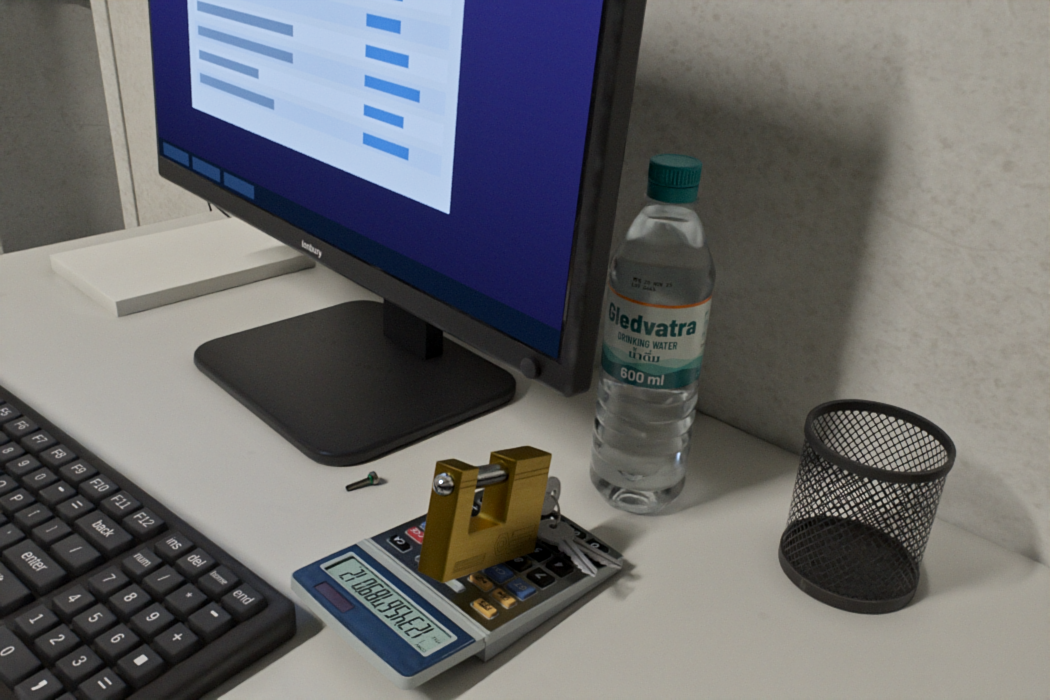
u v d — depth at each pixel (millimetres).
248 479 632
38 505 558
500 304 552
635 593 548
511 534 525
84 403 710
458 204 561
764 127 642
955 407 609
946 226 579
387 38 578
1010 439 591
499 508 518
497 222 539
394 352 787
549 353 529
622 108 471
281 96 682
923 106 567
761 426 717
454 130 550
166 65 808
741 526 613
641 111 708
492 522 517
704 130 675
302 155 678
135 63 1229
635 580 559
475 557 500
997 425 594
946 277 588
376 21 582
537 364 538
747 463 682
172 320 848
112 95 1291
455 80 540
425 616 494
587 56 464
